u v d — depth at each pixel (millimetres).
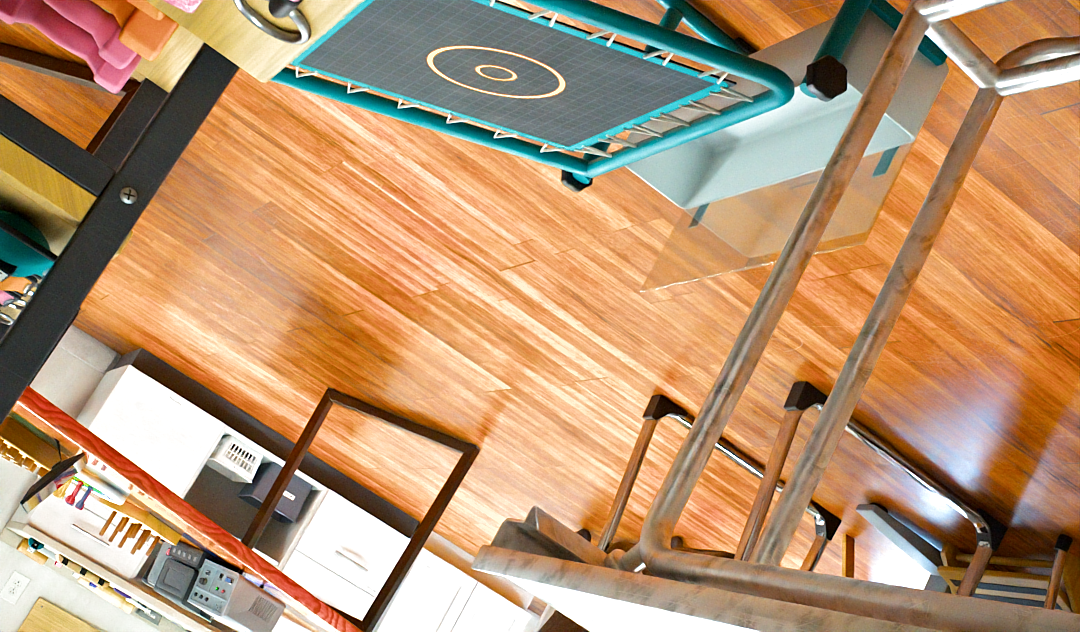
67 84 3944
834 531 3969
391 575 5115
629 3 2276
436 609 7119
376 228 3749
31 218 977
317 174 3614
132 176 931
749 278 2932
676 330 3363
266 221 4147
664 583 1065
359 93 1948
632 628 1292
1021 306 2504
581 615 1356
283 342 5305
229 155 3808
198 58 954
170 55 1391
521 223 3255
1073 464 2955
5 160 906
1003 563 3580
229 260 4694
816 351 3084
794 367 3216
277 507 6856
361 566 6904
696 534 4846
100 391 6880
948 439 3151
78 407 7062
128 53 1337
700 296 3128
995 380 2797
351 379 5294
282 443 6930
